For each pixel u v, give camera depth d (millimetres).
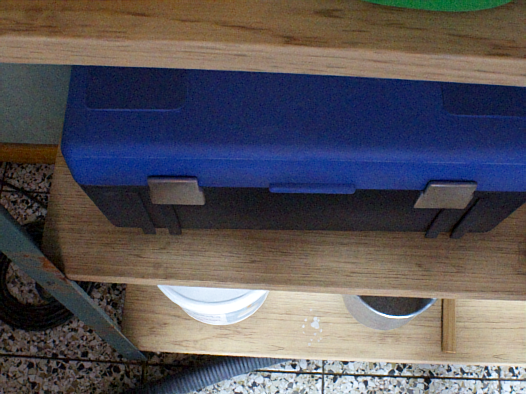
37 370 1173
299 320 1108
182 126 542
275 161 543
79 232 703
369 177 565
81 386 1165
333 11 311
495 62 305
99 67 558
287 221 675
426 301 1049
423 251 700
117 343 1027
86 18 308
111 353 1186
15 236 560
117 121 543
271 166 549
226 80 557
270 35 306
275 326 1104
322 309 1115
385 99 553
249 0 312
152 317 1106
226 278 688
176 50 309
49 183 1298
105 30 306
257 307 1088
